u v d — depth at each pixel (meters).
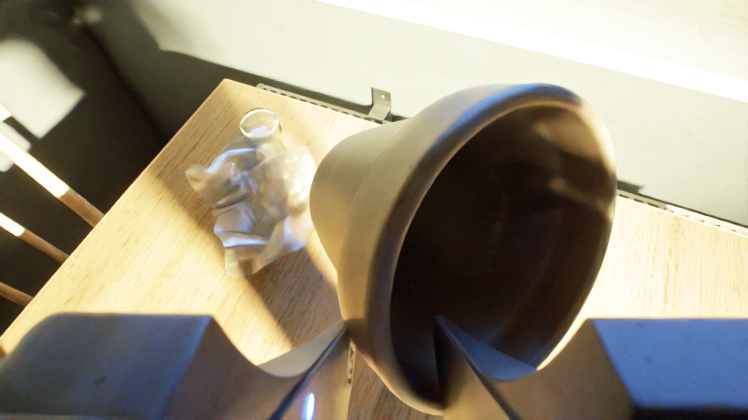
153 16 0.819
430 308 0.186
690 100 0.522
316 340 0.111
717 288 0.434
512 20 0.519
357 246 0.113
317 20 0.662
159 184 0.529
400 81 0.696
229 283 0.456
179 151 0.556
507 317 0.178
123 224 0.500
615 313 0.424
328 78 0.761
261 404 0.058
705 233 0.468
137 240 0.487
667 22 0.508
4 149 0.557
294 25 0.690
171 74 0.962
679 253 0.456
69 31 0.919
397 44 0.637
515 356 0.165
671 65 0.470
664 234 0.469
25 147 0.914
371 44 0.658
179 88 0.998
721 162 0.573
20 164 0.577
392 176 0.109
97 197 1.133
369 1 0.562
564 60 0.549
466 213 0.204
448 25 0.543
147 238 0.488
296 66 0.769
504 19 0.520
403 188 0.103
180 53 0.882
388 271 0.105
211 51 0.834
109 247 0.484
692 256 0.454
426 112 0.119
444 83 0.662
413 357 0.154
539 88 0.116
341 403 0.122
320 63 0.738
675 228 0.472
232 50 0.806
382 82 0.714
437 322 0.141
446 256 0.205
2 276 0.959
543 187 0.172
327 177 0.170
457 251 0.204
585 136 0.143
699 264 0.448
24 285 1.017
